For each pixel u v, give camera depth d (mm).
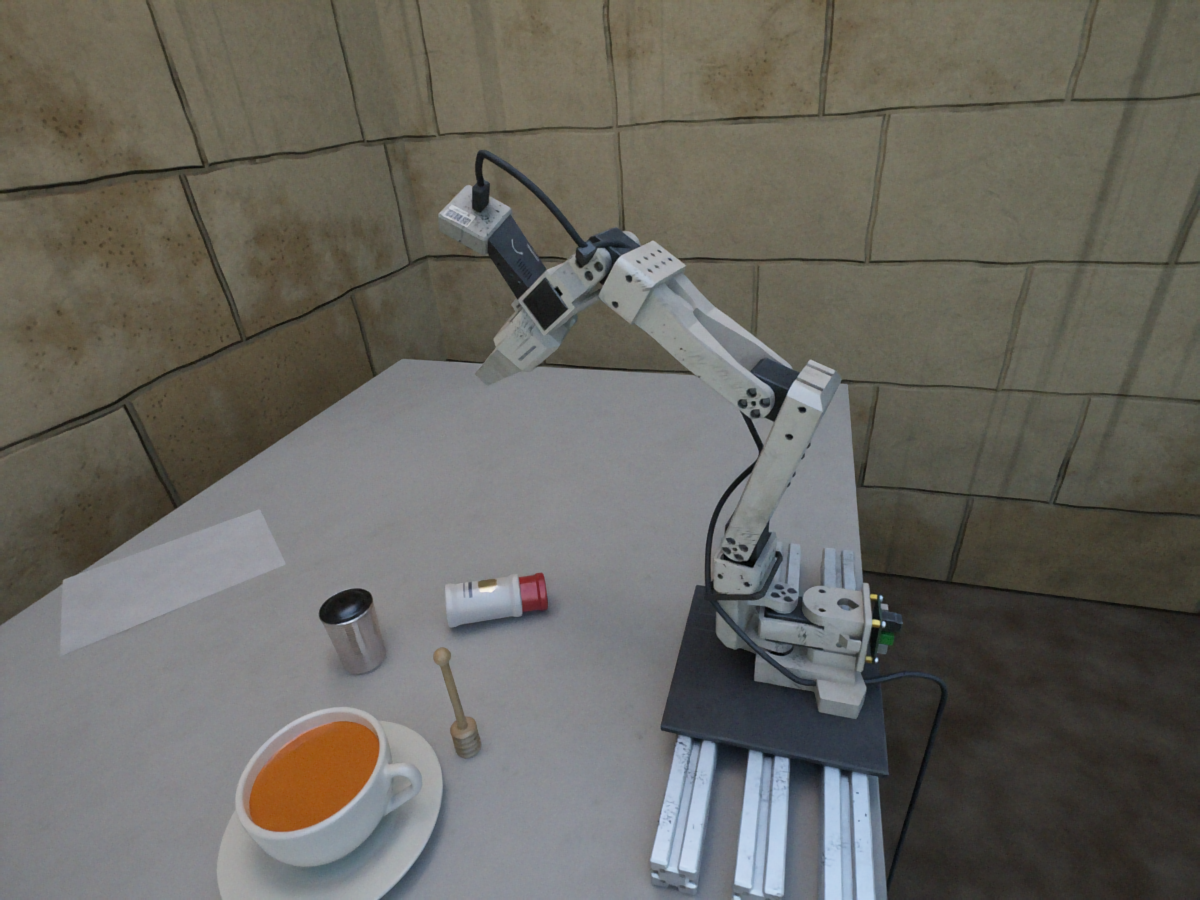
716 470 842
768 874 381
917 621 1561
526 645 593
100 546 900
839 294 1379
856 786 425
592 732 508
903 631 1536
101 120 853
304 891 406
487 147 1433
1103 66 1077
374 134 1381
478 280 1605
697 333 387
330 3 1226
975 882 1053
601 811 451
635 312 394
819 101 1215
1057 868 1064
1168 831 1104
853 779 430
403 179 1492
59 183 811
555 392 1096
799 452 384
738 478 478
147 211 922
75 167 827
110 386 894
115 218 881
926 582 1678
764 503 414
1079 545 1511
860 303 1376
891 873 619
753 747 450
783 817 410
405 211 1510
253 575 707
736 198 1341
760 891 378
